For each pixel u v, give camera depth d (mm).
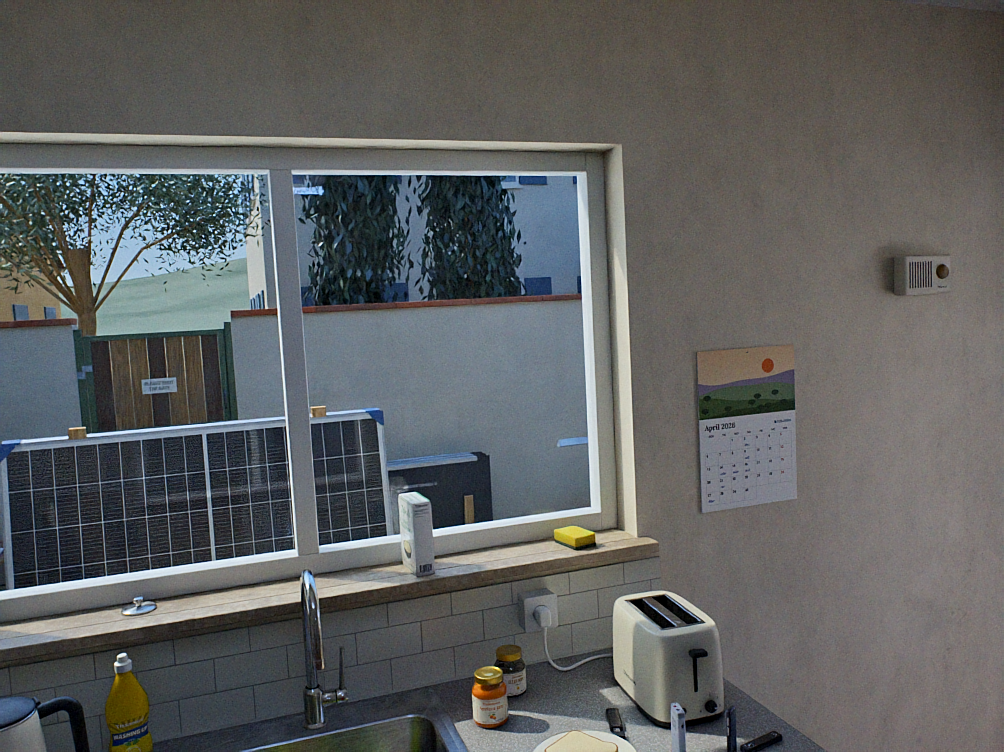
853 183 2181
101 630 1584
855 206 2188
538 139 1872
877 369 2247
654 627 1637
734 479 2104
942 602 2382
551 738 1559
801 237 2135
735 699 1706
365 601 1802
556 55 1874
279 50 1670
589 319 2074
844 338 2202
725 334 2074
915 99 2234
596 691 1773
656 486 2033
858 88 2167
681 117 1993
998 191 2358
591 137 1916
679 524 2063
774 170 2094
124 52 1575
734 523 2119
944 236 2299
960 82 2285
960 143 2298
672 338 2023
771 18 2063
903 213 2245
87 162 1654
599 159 2035
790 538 2183
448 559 1923
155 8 1588
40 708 1395
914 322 2282
